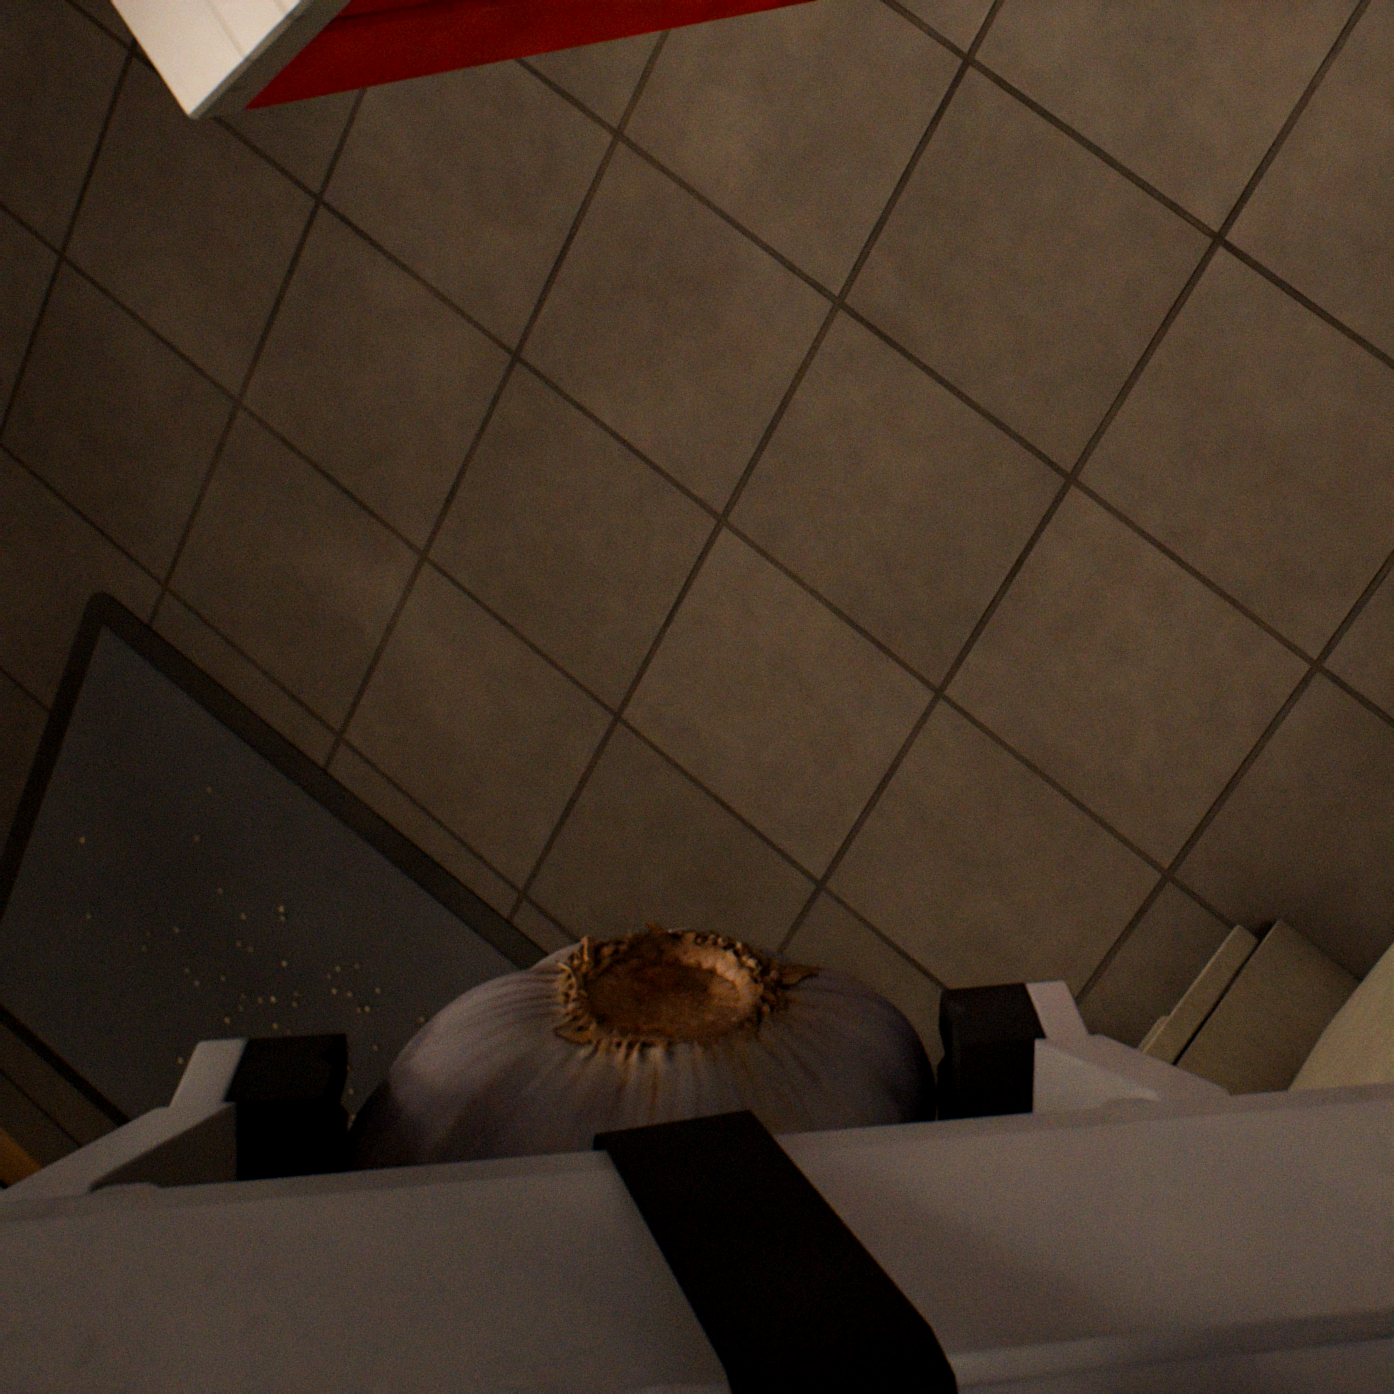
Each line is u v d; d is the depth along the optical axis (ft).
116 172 5.453
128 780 5.938
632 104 4.794
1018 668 4.742
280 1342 0.531
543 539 5.185
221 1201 0.591
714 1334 0.474
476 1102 0.722
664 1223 0.551
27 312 5.695
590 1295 0.556
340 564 5.465
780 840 5.116
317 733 5.637
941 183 4.536
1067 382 4.529
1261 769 4.563
